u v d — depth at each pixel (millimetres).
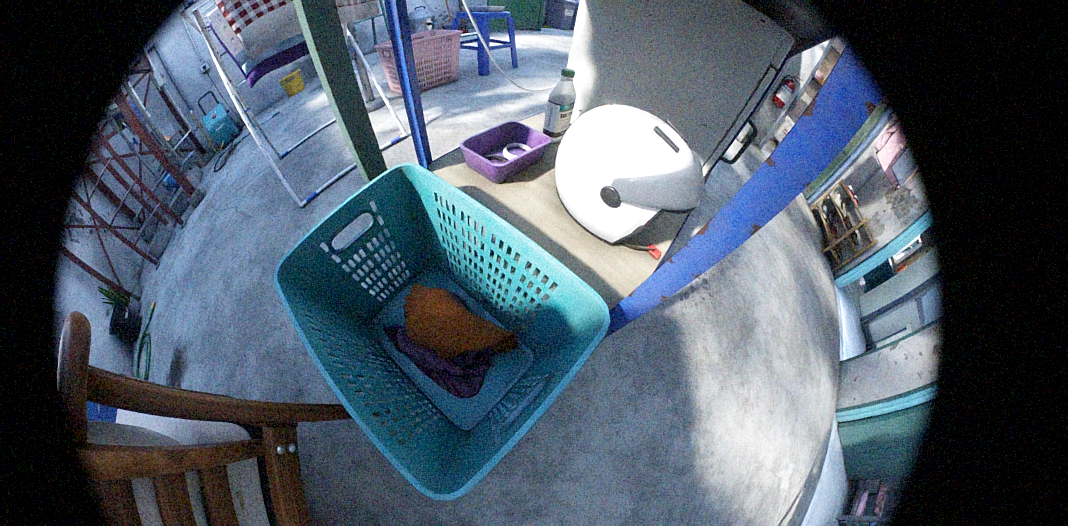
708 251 177
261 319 565
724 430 502
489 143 493
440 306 441
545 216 452
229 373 498
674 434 506
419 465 248
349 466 460
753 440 482
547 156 520
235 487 153
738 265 702
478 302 592
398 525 421
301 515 221
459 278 575
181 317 538
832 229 839
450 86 1045
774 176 84
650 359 571
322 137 885
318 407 299
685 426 512
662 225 468
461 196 336
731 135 275
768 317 634
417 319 435
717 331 604
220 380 485
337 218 337
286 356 535
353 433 488
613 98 419
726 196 854
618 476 475
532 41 1675
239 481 165
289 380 515
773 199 95
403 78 279
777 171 80
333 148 837
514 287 418
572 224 449
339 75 221
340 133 884
